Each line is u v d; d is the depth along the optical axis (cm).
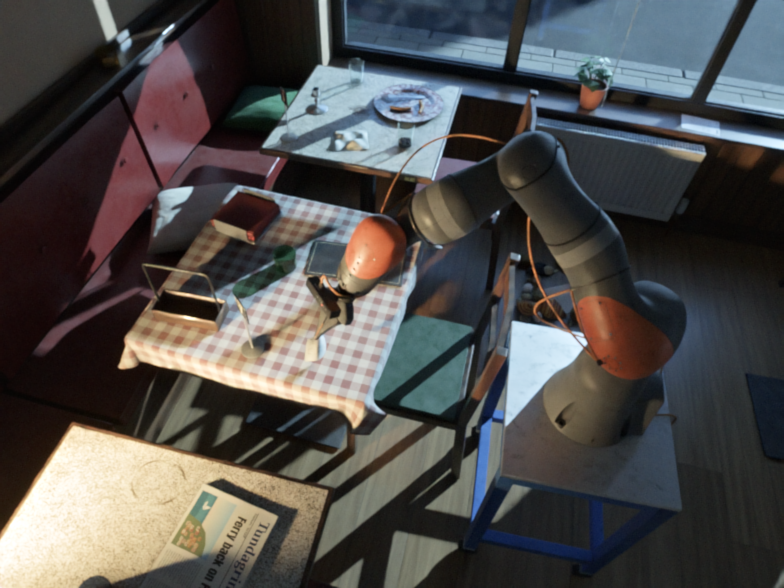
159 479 128.6
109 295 199.5
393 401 175.1
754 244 293.6
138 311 195.3
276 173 255.4
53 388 174.3
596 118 261.7
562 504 201.5
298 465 207.7
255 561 117.2
